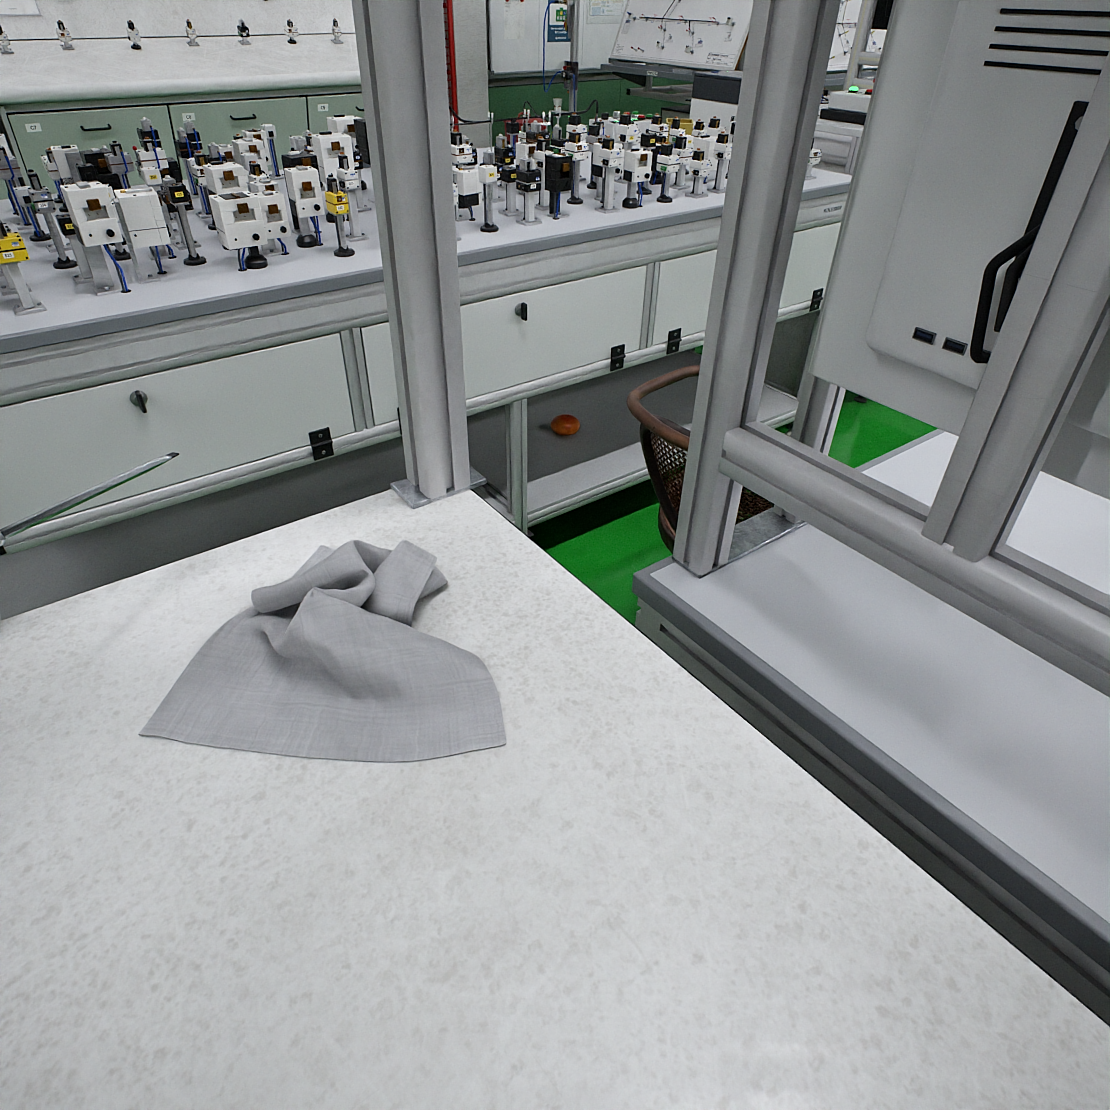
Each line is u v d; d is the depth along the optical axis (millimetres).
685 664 726
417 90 449
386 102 442
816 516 582
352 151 1632
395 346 555
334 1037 301
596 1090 288
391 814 382
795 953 329
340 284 1407
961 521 492
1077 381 430
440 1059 295
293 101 3369
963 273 512
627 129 1994
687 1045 300
